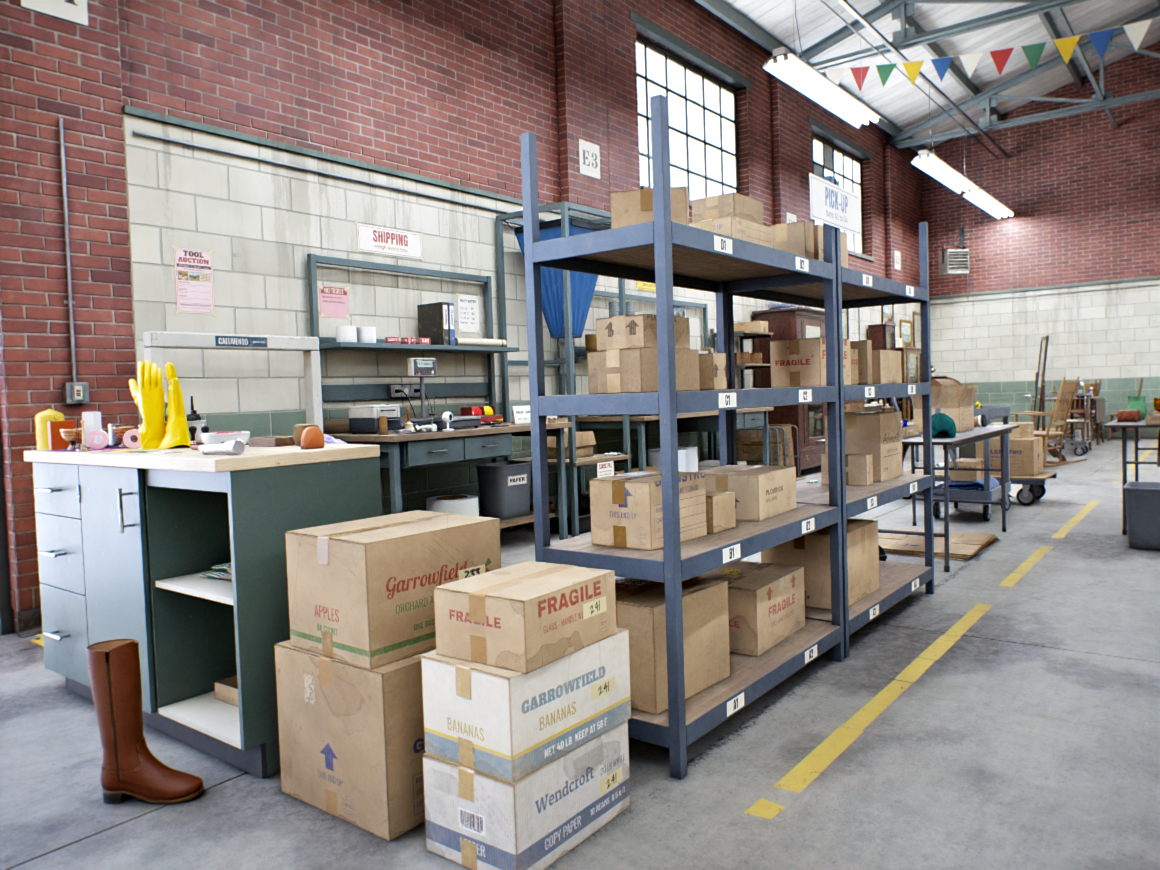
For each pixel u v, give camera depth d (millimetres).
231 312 4855
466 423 5430
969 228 15377
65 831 2127
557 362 6616
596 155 7624
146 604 2637
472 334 6388
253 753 2415
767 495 2975
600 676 2056
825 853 1916
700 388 2748
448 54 6335
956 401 5180
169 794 2256
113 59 4344
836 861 1882
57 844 2065
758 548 2678
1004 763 2333
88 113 4248
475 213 6415
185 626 2724
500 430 5463
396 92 5941
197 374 4694
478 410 6149
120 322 4372
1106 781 2207
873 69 11998
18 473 3999
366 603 2044
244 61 5029
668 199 2263
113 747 2252
